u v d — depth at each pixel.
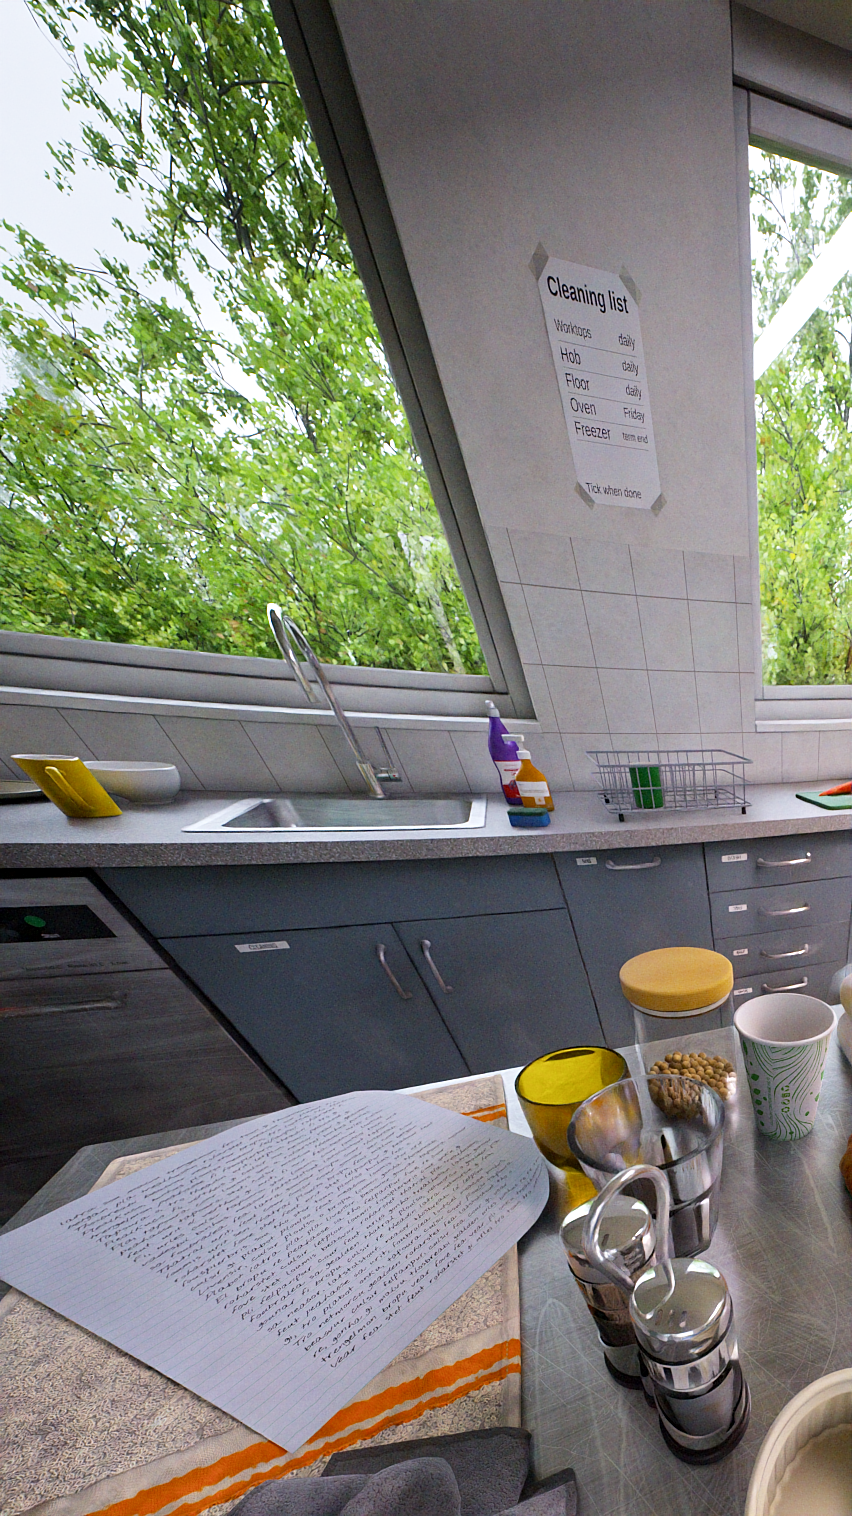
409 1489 0.225
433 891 1.290
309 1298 0.324
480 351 1.269
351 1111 0.460
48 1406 0.285
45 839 1.046
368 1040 1.435
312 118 1.191
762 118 1.367
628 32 1.169
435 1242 0.353
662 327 1.341
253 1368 0.294
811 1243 0.357
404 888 1.267
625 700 1.662
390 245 1.264
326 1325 0.311
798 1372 0.291
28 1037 1.195
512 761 1.478
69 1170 0.415
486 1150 0.422
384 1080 1.513
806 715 2.016
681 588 1.573
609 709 1.659
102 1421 0.278
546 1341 0.305
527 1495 0.249
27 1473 0.264
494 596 1.561
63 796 1.155
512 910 1.374
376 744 1.525
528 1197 0.383
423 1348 0.299
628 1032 1.708
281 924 1.230
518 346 1.282
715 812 1.525
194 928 1.187
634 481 1.439
